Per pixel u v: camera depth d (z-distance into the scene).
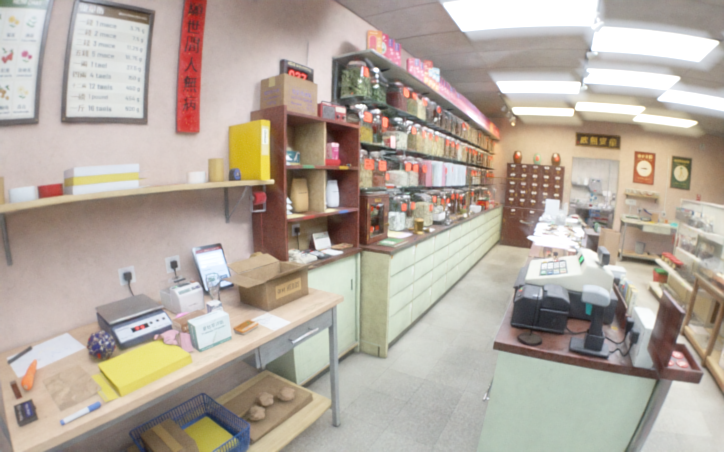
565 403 0.890
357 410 1.969
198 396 1.698
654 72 2.669
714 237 2.358
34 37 0.723
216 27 1.457
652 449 1.348
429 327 3.156
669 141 5.069
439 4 2.219
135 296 1.254
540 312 1.019
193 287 1.355
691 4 1.260
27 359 0.801
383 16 2.498
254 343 1.157
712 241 2.583
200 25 1.353
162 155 1.377
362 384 2.249
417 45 3.157
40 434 0.523
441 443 1.673
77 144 1.018
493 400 1.018
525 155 6.787
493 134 6.225
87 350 0.948
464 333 3.019
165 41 1.243
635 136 5.452
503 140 6.969
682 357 0.637
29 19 0.673
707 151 4.629
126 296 1.305
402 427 1.815
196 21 1.327
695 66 2.139
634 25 1.869
